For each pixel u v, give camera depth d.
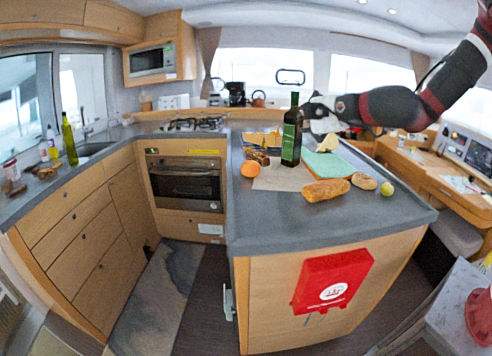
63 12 0.524
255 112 1.703
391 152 1.488
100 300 0.787
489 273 0.525
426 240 1.162
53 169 0.662
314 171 0.682
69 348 0.560
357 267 0.401
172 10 1.316
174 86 2.021
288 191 0.588
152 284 1.193
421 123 0.335
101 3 0.783
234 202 0.535
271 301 0.500
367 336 0.808
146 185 1.387
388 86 0.313
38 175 0.624
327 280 0.406
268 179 0.656
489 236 0.674
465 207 0.729
